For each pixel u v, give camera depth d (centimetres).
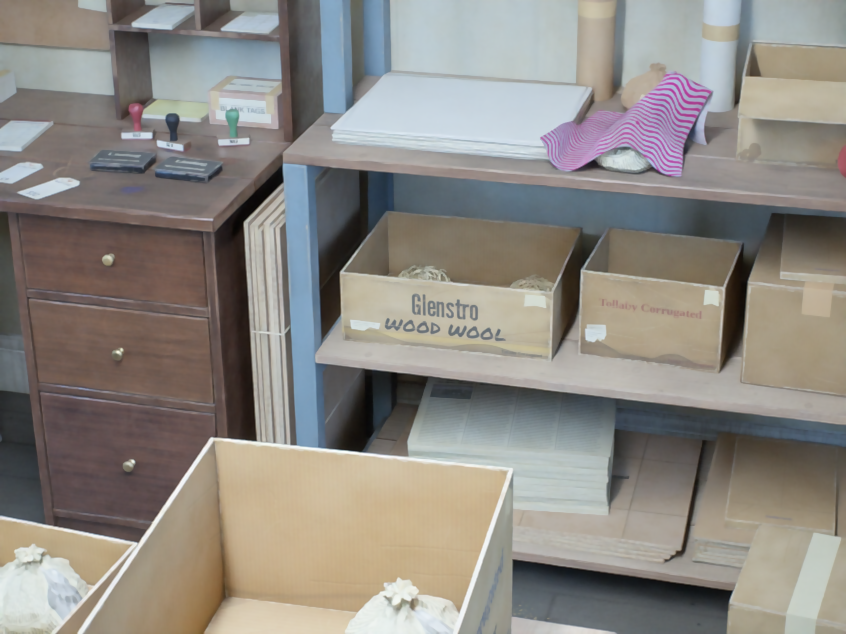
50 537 184.1
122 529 336.1
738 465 330.2
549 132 288.7
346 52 311.1
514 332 306.5
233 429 321.5
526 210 346.2
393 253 341.7
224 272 308.2
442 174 289.5
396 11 335.8
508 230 333.1
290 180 297.8
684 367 303.9
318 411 317.6
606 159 284.2
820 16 313.7
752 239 335.5
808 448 336.0
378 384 367.7
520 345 307.3
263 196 324.0
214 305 307.0
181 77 354.9
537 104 309.7
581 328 307.5
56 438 329.8
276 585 180.7
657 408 357.0
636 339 304.8
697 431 355.3
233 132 328.9
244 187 309.1
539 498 324.5
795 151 286.2
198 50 351.2
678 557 315.2
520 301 303.6
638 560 314.4
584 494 322.1
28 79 365.1
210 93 339.2
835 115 273.2
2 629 173.7
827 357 291.7
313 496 174.8
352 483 173.1
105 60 358.1
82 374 321.6
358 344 314.9
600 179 282.4
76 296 314.5
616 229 320.8
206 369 313.4
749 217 333.8
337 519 175.4
